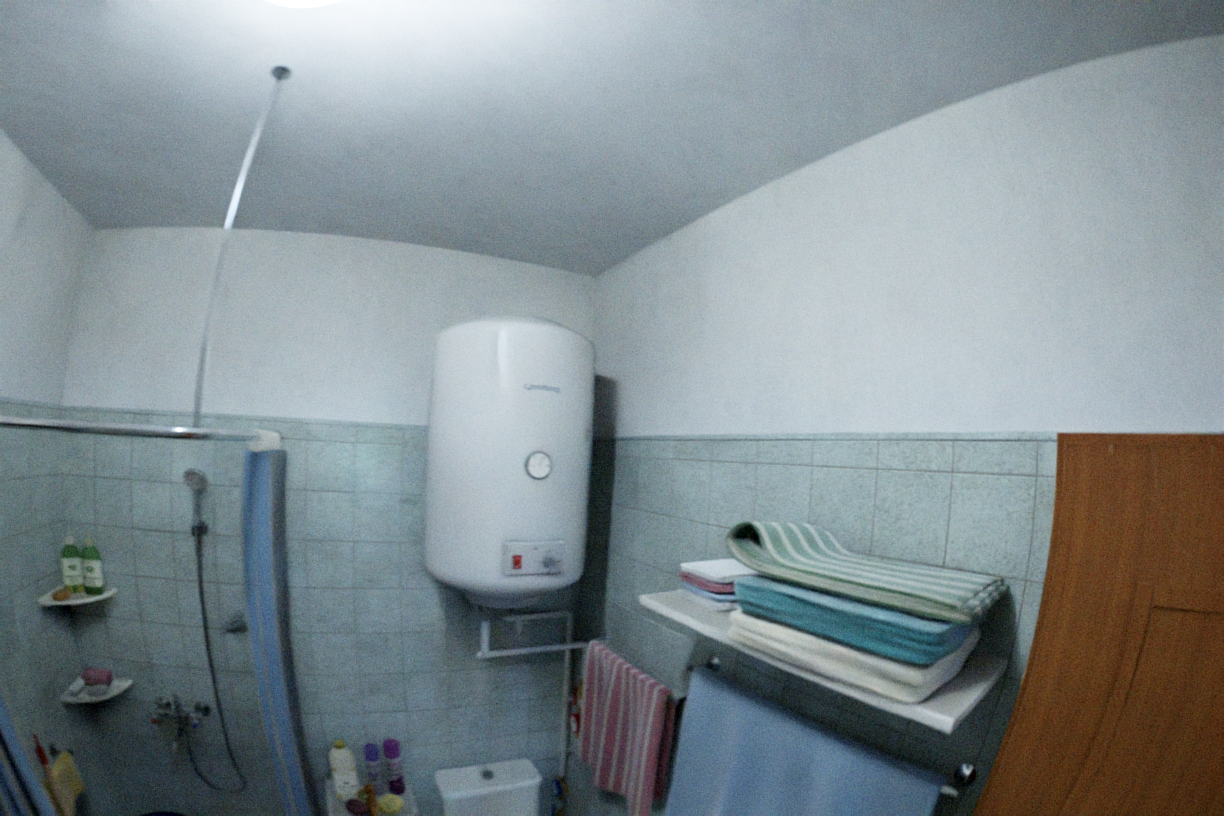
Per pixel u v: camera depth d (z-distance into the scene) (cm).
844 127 71.0
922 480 66.4
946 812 48.7
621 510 150.3
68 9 21.3
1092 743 25.7
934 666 42.9
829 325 85.6
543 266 166.7
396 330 145.5
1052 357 45.9
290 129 77.1
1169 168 20.7
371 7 48.3
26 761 33.7
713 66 62.5
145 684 104.8
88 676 89.3
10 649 56.6
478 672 157.1
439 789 137.2
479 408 114.3
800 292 92.1
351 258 138.0
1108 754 23.1
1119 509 29.5
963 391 60.4
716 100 71.8
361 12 49.0
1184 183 19.0
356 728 137.7
